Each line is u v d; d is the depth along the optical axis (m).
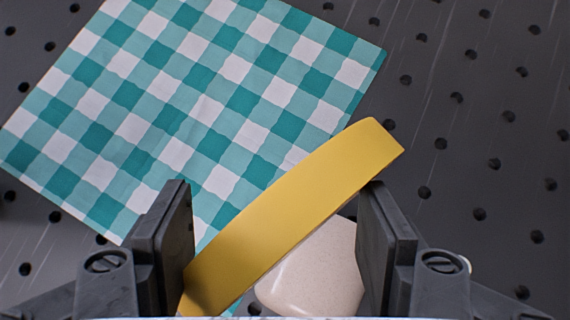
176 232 0.117
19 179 0.387
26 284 0.360
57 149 0.394
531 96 0.391
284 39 0.418
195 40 0.421
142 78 0.412
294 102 0.398
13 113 0.407
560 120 0.383
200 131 0.393
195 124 0.395
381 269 0.109
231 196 0.374
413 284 0.088
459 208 0.364
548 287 0.343
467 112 0.389
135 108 0.403
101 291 0.084
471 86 0.396
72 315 0.078
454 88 0.397
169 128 0.394
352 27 0.420
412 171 0.375
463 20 0.417
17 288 0.359
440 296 0.084
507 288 0.344
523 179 0.369
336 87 0.401
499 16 0.417
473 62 0.404
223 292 0.119
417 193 0.369
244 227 0.115
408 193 0.370
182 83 0.408
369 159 0.127
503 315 0.087
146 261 0.102
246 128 0.392
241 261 0.115
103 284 0.087
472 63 0.403
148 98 0.405
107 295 0.083
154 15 0.432
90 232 0.371
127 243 0.111
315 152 0.121
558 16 0.414
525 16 0.416
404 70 0.404
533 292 0.342
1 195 0.384
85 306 0.080
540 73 0.398
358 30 0.418
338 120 0.391
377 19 0.423
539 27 0.412
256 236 0.115
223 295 0.119
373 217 0.119
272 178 0.377
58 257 0.366
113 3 0.438
